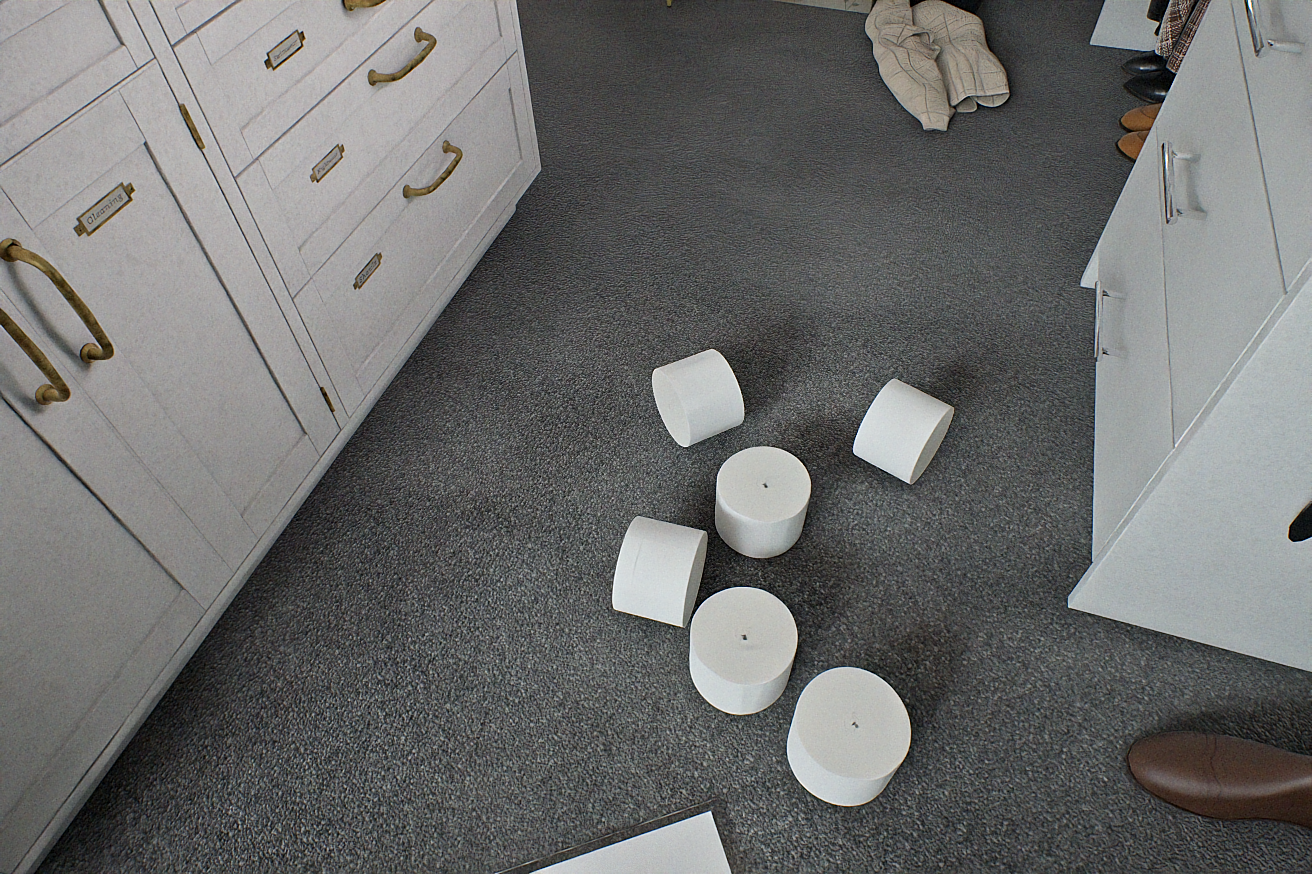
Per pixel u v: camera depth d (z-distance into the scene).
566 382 1.467
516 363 1.500
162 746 1.082
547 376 1.478
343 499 1.321
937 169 1.841
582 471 1.344
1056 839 0.985
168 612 1.030
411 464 1.362
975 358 1.478
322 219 1.137
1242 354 0.814
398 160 1.260
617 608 1.125
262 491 1.143
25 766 0.891
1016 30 2.230
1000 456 1.341
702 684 1.075
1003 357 1.478
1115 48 2.156
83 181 0.793
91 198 0.811
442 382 1.475
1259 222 0.847
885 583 1.203
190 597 1.058
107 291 0.851
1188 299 0.995
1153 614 1.121
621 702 1.103
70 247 0.802
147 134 0.846
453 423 1.415
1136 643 1.136
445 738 1.079
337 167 1.141
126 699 0.997
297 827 1.015
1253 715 1.070
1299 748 1.043
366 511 1.306
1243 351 0.812
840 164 1.862
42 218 0.764
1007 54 2.151
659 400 1.372
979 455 1.343
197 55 0.880
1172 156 1.078
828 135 1.937
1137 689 1.096
